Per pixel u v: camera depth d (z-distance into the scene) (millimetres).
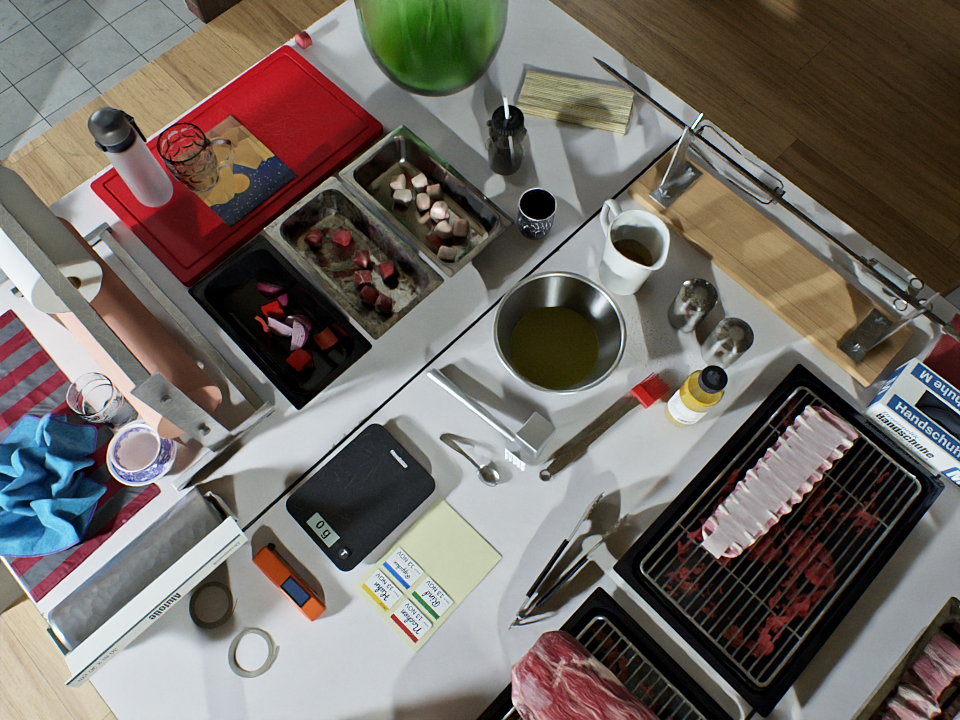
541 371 1337
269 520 1249
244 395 1311
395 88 1587
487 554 1232
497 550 1236
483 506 1263
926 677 1149
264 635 1181
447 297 1406
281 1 2647
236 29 2597
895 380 1295
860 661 1179
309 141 1510
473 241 1451
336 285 1412
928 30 2636
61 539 1229
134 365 969
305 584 1212
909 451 1307
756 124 2473
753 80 2541
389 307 1366
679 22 2633
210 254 1412
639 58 2570
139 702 1145
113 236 1446
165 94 2489
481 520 1254
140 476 1263
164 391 1010
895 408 1267
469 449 1299
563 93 1577
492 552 1234
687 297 1304
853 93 2527
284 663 1168
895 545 1227
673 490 1276
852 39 2615
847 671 1173
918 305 1214
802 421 1281
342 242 1427
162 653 1171
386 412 1322
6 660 1841
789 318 1378
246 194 1459
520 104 1559
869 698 1141
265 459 1288
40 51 2551
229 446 1283
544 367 1340
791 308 1385
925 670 1154
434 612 1197
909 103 2514
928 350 1378
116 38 2576
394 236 1379
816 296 1394
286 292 1403
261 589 1209
